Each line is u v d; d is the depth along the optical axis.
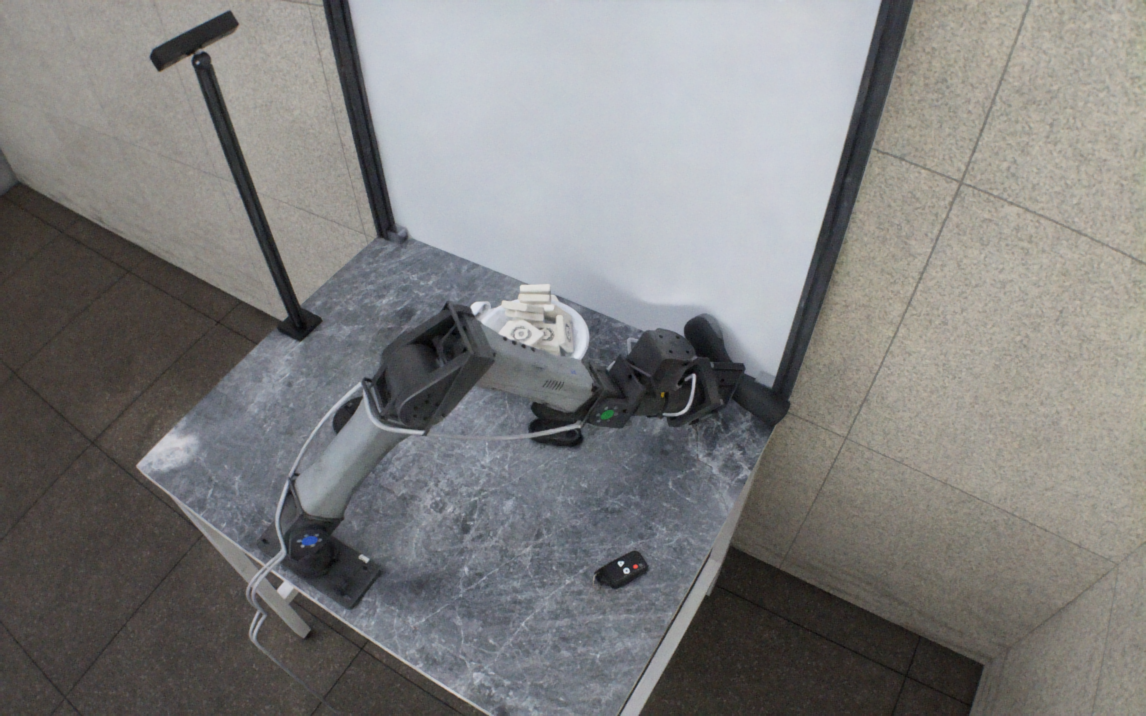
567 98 0.971
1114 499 1.098
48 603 1.719
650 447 1.110
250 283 2.282
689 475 1.081
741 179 0.928
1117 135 0.718
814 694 1.647
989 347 1.044
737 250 1.020
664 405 1.003
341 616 0.938
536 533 1.021
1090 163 0.763
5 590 1.730
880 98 0.718
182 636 1.695
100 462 2.008
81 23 1.672
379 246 1.387
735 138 0.886
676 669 1.689
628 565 0.975
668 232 1.063
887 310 1.104
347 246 1.797
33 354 2.281
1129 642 1.017
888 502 1.433
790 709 1.626
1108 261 0.836
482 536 1.016
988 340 1.036
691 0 0.773
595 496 1.058
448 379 0.756
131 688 1.600
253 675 1.647
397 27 1.016
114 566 1.802
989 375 1.080
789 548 1.751
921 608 1.640
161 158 1.992
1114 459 1.044
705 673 1.683
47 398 2.158
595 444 1.113
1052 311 0.938
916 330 1.100
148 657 1.654
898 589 1.634
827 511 1.564
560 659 0.911
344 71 1.110
